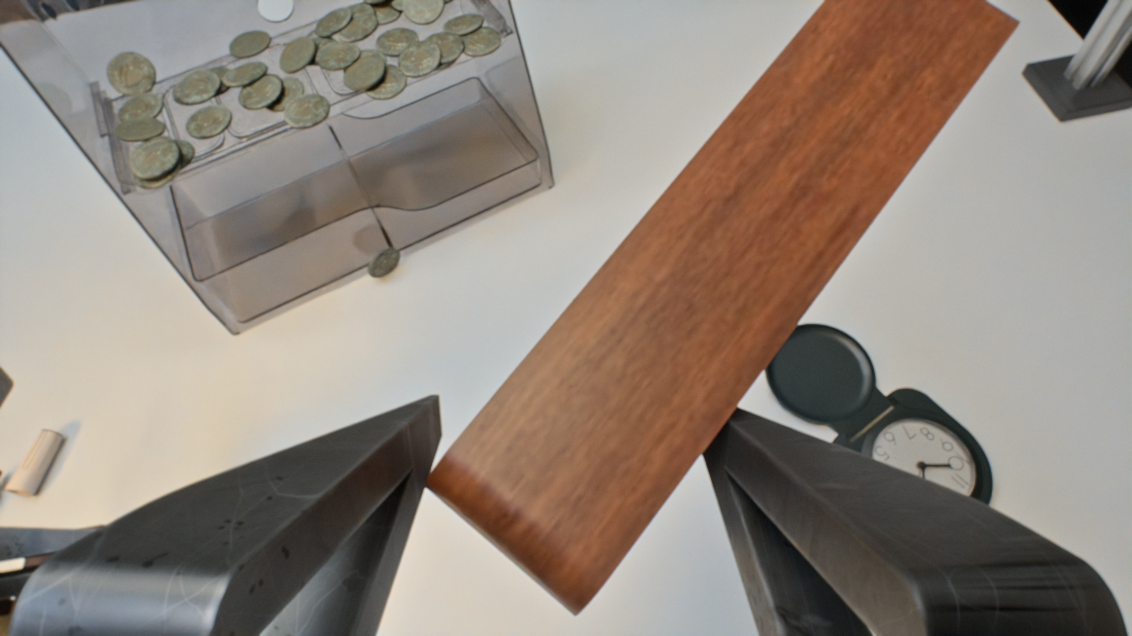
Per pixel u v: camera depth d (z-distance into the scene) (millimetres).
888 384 461
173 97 450
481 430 122
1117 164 539
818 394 459
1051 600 68
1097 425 436
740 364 126
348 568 112
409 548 431
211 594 68
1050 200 527
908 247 515
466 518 123
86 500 464
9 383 329
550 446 121
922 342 475
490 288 526
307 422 480
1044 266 498
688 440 122
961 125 572
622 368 125
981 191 536
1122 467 422
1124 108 564
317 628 105
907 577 70
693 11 673
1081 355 461
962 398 452
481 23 463
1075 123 563
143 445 481
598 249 536
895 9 146
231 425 484
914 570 71
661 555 417
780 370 468
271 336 519
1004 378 457
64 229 591
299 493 90
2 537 304
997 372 460
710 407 124
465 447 121
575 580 117
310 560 87
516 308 515
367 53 460
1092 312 476
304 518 85
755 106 139
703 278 130
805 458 104
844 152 137
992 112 576
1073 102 559
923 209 532
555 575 118
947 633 67
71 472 475
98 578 69
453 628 405
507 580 417
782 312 129
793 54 143
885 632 75
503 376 487
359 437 113
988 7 147
